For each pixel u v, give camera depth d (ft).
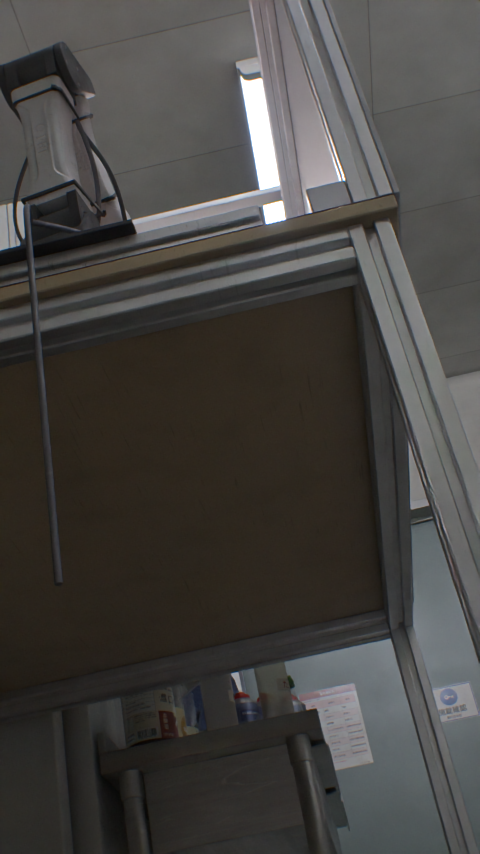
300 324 3.708
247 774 6.475
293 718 6.446
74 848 6.175
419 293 12.858
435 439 2.901
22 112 4.206
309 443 4.388
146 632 5.754
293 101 6.123
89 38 9.134
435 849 11.637
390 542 4.999
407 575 5.358
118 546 4.867
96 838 6.186
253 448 4.347
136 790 6.396
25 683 6.079
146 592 5.330
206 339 3.690
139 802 6.371
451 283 12.799
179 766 6.563
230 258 3.332
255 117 9.904
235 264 3.318
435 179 11.271
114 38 9.175
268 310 3.614
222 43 9.402
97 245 3.464
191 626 5.789
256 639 6.060
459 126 10.697
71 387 3.792
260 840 6.605
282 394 4.053
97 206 4.089
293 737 6.417
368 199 3.329
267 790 6.406
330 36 3.773
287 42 5.644
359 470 4.649
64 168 4.015
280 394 4.051
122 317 3.306
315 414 4.210
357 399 4.170
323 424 4.283
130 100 9.752
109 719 7.167
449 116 10.563
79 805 6.304
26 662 5.825
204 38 9.327
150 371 3.791
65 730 6.564
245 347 3.766
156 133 10.124
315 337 3.786
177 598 5.453
